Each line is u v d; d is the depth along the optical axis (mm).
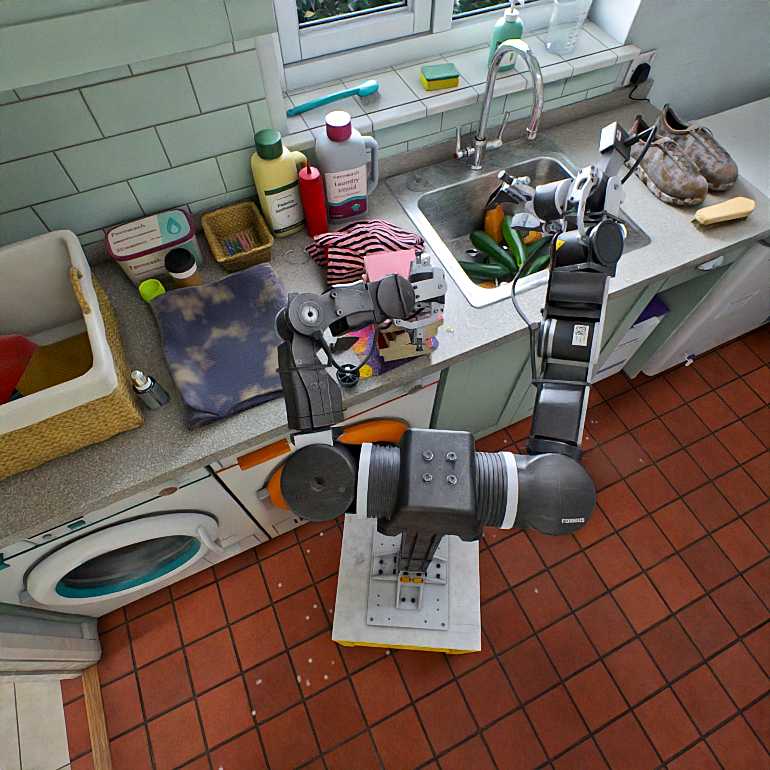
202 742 1477
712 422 2029
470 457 625
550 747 1481
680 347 1908
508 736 1493
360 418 1262
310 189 1132
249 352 1070
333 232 1157
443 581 1241
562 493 627
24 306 1035
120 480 942
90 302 879
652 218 1319
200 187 1176
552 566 1740
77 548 1102
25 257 961
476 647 1194
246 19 679
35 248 957
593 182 674
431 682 1561
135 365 1071
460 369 1263
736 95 1810
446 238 1533
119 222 1159
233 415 1014
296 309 641
